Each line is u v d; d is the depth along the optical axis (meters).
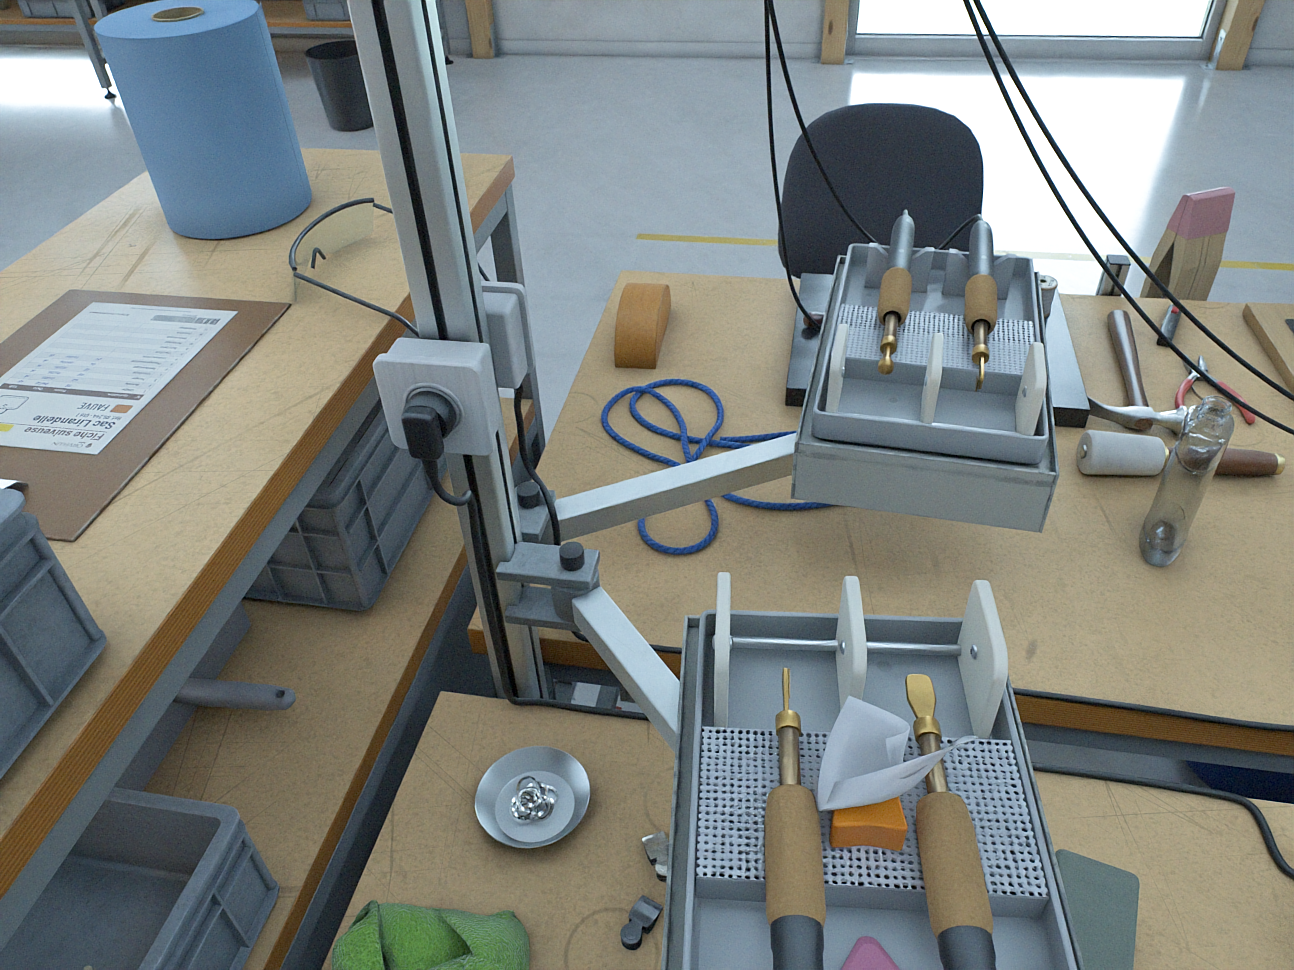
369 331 0.849
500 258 1.208
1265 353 1.350
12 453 0.728
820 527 1.116
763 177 3.763
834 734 0.557
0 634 0.493
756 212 3.525
